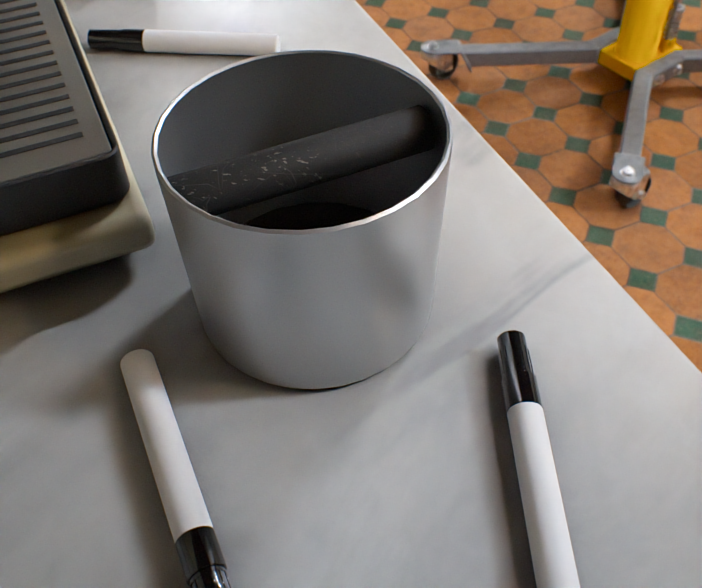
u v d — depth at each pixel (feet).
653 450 1.173
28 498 1.138
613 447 1.177
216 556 1.028
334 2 2.111
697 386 1.249
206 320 1.247
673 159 6.227
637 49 6.564
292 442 1.193
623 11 7.201
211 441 1.197
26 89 1.465
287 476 1.155
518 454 1.129
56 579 1.057
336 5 2.100
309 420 1.219
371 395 1.249
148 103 1.807
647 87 6.347
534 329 1.334
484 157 1.651
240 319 1.150
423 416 1.220
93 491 1.144
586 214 5.812
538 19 7.735
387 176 1.387
